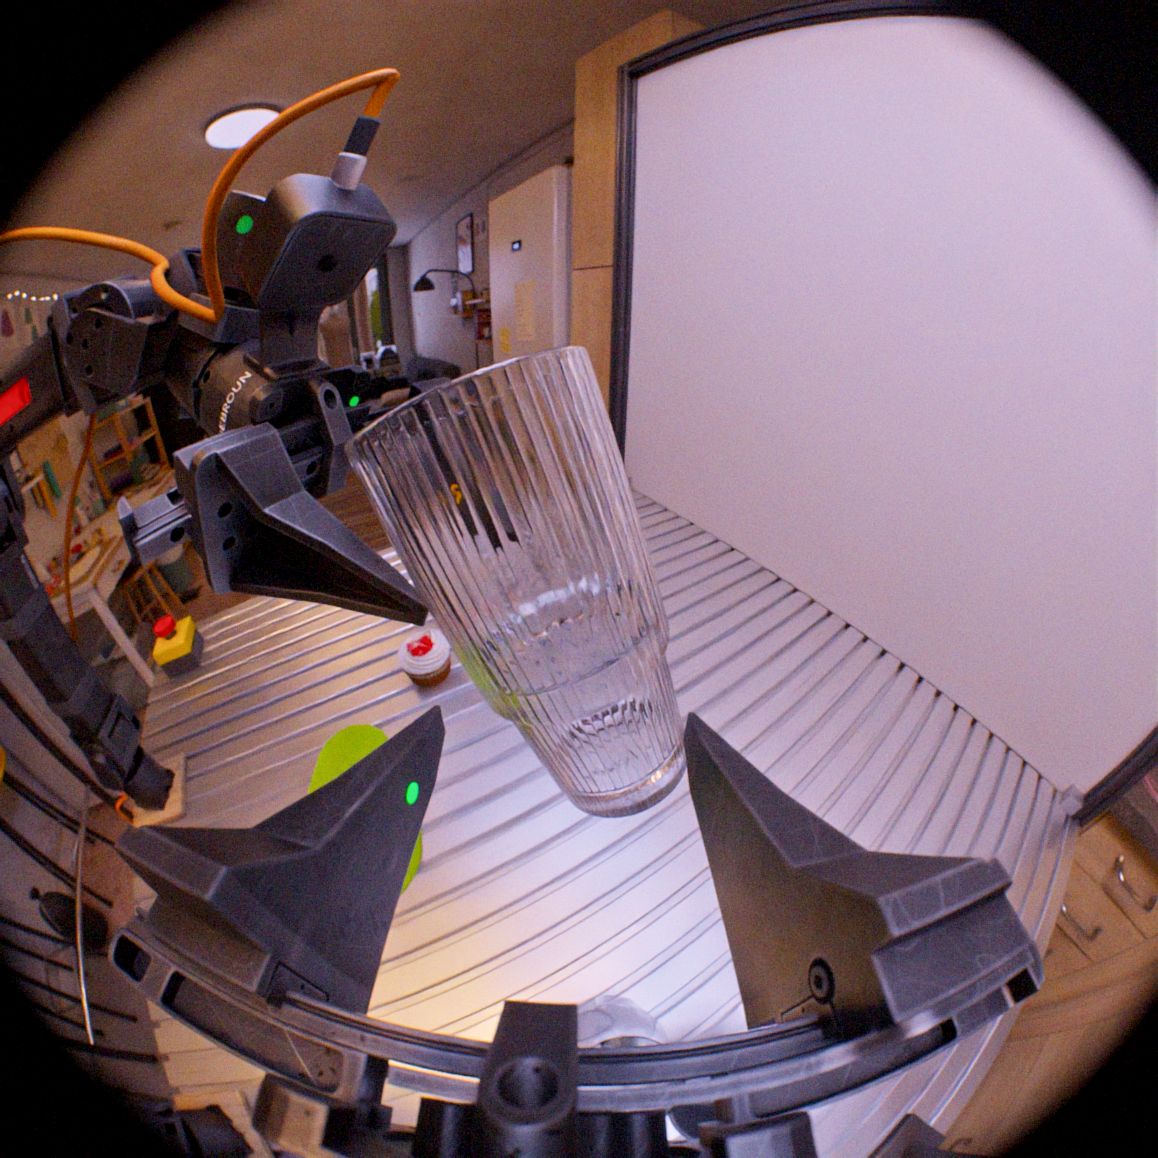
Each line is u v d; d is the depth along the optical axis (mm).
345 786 72
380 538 2481
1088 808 243
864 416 454
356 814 67
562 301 1109
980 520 365
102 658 1140
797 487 589
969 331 289
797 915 52
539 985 249
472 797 378
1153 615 180
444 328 3835
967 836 301
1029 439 279
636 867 328
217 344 118
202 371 118
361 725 433
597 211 833
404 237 3740
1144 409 141
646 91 405
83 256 682
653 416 795
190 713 408
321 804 65
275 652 514
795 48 198
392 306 4717
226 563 112
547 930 284
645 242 611
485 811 368
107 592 995
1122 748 218
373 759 82
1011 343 253
